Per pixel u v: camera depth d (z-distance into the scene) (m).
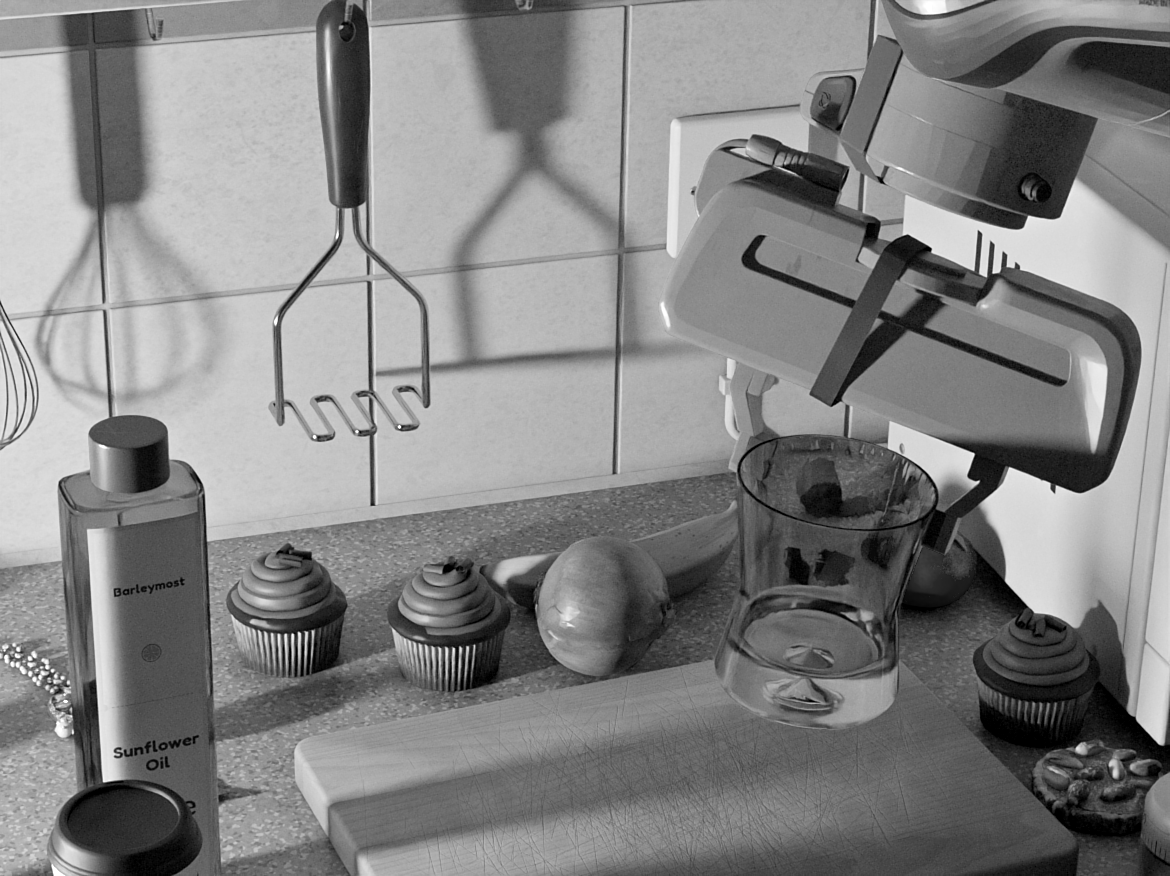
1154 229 1.495
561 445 1.809
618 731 1.530
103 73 1.617
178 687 1.351
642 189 1.751
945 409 1.234
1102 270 1.534
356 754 1.505
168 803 1.308
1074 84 1.095
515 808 1.464
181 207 1.665
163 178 1.654
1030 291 1.210
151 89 1.630
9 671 1.615
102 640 1.326
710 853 1.432
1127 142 1.607
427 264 1.728
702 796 1.477
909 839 1.446
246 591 1.607
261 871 1.449
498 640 1.605
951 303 1.228
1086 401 1.218
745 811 1.465
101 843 1.281
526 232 1.740
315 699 1.595
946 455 1.751
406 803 1.466
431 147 1.697
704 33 1.721
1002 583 1.726
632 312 1.785
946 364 1.232
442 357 1.758
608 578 1.581
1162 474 1.504
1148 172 1.567
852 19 1.747
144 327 1.689
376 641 1.652
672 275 1.258
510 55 1.688
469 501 1.800
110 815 1.299
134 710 1.347
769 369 1.253
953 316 1.231
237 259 1.689
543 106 1.709
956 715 1.593
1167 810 1.406
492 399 1.780
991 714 1.569
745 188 1.245
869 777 1.495
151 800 1.310
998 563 1.701
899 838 1.447
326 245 1.703
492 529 1.774
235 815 1.493
